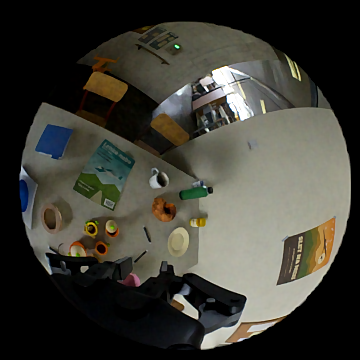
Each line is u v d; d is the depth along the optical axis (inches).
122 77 38.85
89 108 26.69
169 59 32.03
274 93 54.46
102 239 11.62
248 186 28.15
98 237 11.18
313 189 13.04
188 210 31.57
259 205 24.48
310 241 9.47
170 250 21.54
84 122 10.44
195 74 46.26
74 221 8.50
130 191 18.19
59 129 5.05
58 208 6.45
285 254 14.18
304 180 15.91
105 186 14.14
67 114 6.34
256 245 21.24
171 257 22.01
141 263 15.65
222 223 30.06
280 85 32.51
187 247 26.30
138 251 16.17
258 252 20.02
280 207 20.09
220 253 26.91
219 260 26.14
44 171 4.27
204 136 45.80
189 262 26.57
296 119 17.39
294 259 11.21
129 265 3.39
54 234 4.45
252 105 174.90
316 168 12.51
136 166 20.20
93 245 9.95
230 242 26.40
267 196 23.55
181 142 36.15
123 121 45.85
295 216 16.09
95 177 12.80
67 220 7.46
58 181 6.98
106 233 12.55
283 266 12.76
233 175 32.30
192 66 39.01
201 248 31.38
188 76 48.40
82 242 8.53
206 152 42.31
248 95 153.88
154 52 23.20
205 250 30.27
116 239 13.64
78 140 10.02
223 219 30.28
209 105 114.18
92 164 12.47
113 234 12.54
